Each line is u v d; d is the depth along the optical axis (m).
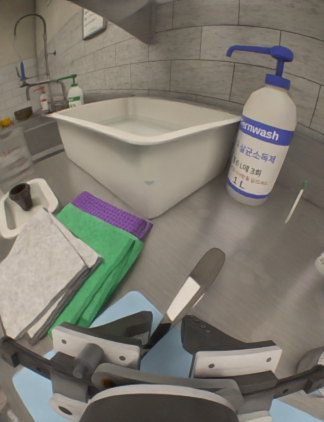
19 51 0.893
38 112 1.343
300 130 0.282
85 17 0.441
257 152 0.233
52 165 0.404
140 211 0.265
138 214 0.275
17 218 0.253
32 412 0.063
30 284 0.157
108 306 0.169
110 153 0.237
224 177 0.370
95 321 0.151
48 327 0.135
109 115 0.470
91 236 0.202
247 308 0.168
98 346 0.059
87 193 0.269
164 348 0.137
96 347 0.058
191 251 0.227
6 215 0.225
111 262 0.183
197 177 0.296
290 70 0.224
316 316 0.148
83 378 0.050
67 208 0.228
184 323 0.116
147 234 0.246
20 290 0.154
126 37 0.424
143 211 0.259
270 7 0.149
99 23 0.430
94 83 0.685
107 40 0.479
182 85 0.421
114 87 0.610
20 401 0.068
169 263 0.213
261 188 0.268
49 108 1.223
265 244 0.236
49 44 0.789
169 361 0.127
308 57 0.179
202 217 0.275
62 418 0.069
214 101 0.389
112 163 0.249
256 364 0.056
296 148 0.294
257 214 0.284
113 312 0.161
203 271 0.137
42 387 0.088
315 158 0.272
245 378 0.053
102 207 0.252
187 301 0.126
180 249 0.229
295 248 0.229
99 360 0.054
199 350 0.063
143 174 0.209
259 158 0.236
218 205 0.298
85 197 0.264
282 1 0.122
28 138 0.776
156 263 0.212
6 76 0.970
